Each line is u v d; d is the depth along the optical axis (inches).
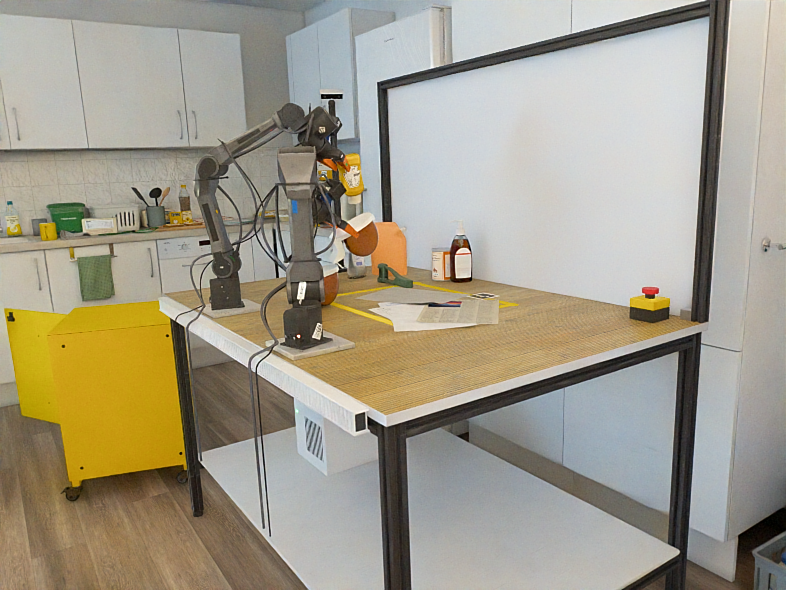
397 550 43.41
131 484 102.29
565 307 68.71
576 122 70.09
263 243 164.77
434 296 77.07
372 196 118.38
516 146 78.14
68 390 93.48
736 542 72.44
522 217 79.05
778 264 67.95
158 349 95.92
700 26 57.18
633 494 80.44
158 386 96.96
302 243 53.78
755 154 62.22
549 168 74.27
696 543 76.49
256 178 184.43
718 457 69.91
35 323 113.29
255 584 76.22
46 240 139.10
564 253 74.25
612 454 82.35
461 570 62.94
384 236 92.64
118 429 96.53
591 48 67.09
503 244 82.60
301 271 54.57
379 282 87.78
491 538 68.13
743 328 66.08
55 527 90.45
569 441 88.43
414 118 94.57
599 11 74.42
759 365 69.05
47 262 138.10
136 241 147.54
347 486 80.51
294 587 75.39
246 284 90.59
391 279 90.14
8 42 136.76
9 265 134.27
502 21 87.60
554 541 67.16
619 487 82.17
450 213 90.76
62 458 112.85
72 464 95.63
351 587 61.01
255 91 180.67
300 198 52.52
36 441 120.67
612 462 82.54
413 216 98.44
